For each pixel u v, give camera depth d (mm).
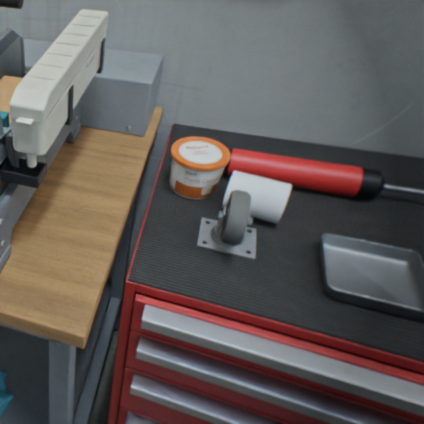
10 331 1594
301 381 863
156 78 1166
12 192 839
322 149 1202
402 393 768
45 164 812
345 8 1057
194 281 888
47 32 1301
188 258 932
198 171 1013
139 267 915
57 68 782
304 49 1123
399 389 773
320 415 845
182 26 1178
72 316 783
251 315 837
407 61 1078
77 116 1158
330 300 857
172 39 1202
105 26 975
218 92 1240
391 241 963
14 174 796
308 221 1008
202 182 1030
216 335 839
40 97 720
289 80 1171
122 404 1104
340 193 1051
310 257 932
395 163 1152
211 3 1129
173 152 1044
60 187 1042
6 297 814
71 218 964
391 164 1150
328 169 1043
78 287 828
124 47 1253
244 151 1097
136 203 1533
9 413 1391
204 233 978
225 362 902
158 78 1210
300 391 863
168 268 912
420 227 992
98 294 817
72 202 1002
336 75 1134
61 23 1274
